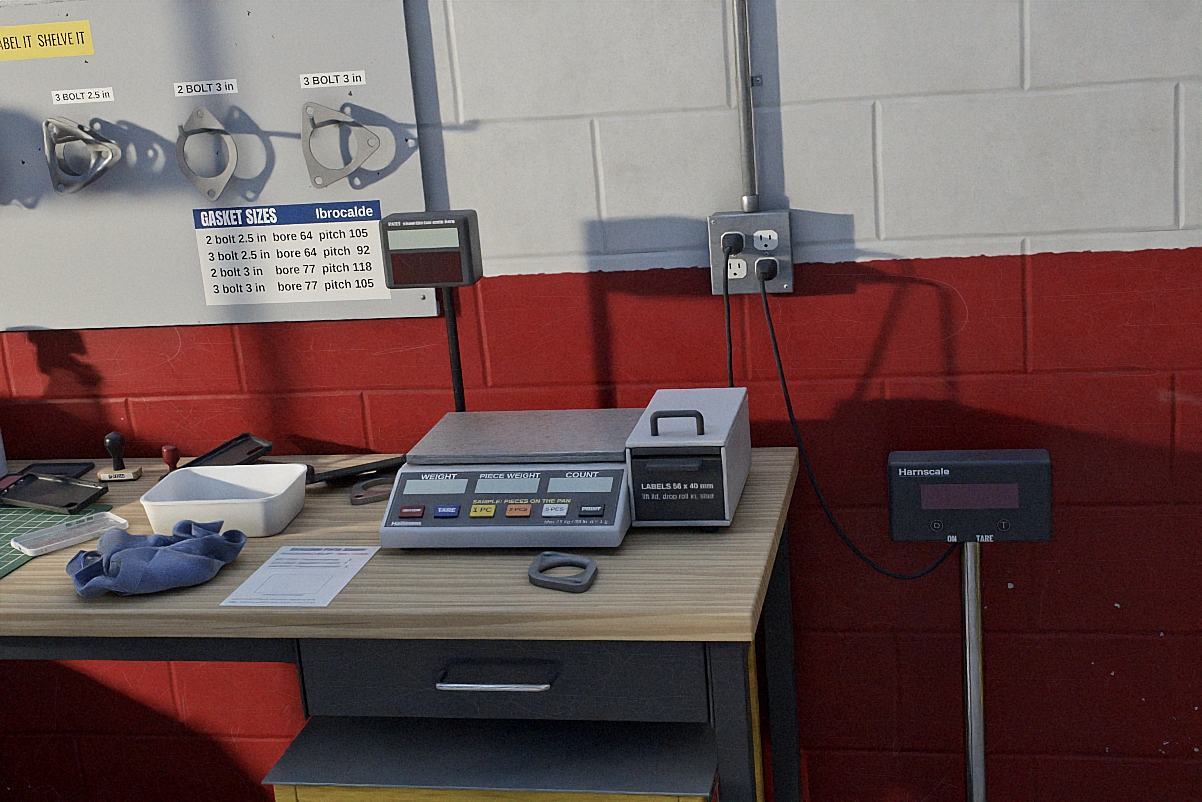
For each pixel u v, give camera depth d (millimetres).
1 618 2109
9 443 2759
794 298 2427
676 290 2459
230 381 2646
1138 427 2381
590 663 2018
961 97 2302
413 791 2084
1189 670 2467
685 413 2143
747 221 2362
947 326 2394
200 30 2472
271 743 2822
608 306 2487
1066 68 2264
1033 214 2327
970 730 2412
